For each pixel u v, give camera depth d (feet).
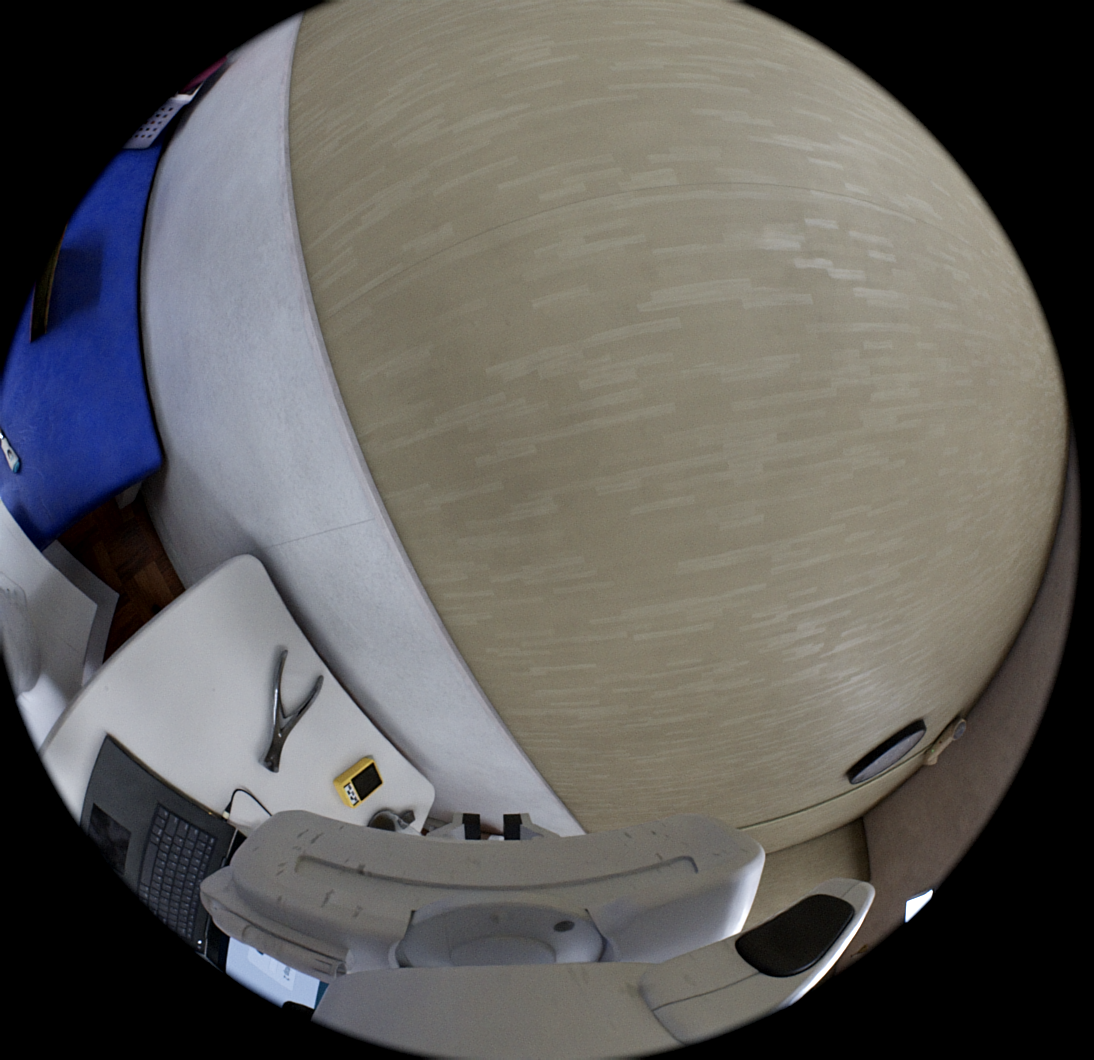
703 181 0.571
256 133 0.465
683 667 1.327
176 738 0.672
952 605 0.856
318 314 0.954
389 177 0.694
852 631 1.083
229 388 1.133
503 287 0.843
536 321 0.874
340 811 1.363
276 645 1.442
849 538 0.924
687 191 0.602
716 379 0.840
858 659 1.143
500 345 0.922
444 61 0.391
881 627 1.038
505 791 2.340
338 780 1.438
